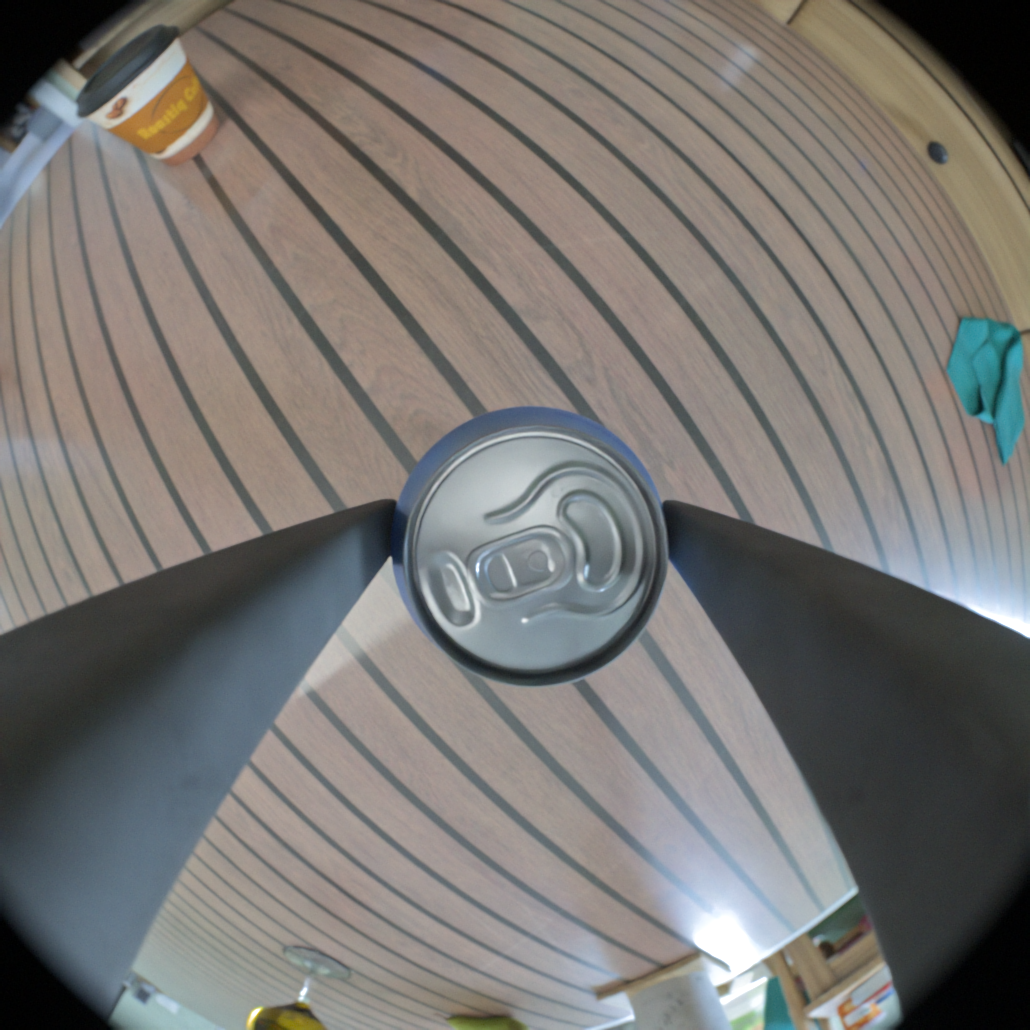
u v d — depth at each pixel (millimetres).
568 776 217
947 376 200
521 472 85
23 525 198
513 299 195
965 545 212
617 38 174
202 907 233
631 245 193
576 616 87
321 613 66
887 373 200
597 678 212
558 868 225
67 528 200
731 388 200
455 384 198
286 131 180
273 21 159
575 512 86
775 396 201
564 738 215
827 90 173
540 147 186
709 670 213
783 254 193
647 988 236
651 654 212
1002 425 192
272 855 223
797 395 201
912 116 163
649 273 195
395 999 247
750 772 221
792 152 185
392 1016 253
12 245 168
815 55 166
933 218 186
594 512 86
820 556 55
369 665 210
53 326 185
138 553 202
